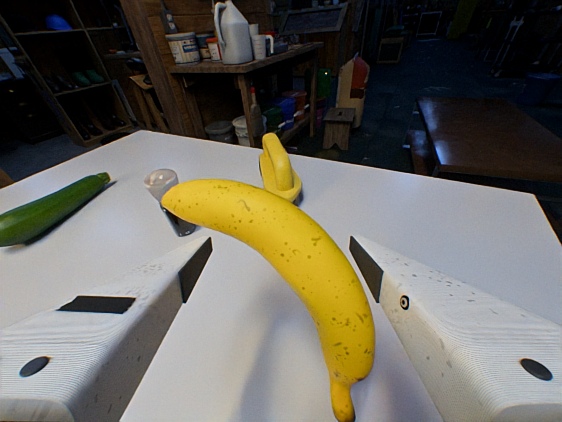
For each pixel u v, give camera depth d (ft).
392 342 0.668
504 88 10.931
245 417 0.565
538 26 15.547
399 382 0.594
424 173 4.870
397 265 0.291
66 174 1.721
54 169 1.810
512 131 4.091
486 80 12.321
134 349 0.202
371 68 17.707
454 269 0.837
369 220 1.073
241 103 7.048
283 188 1.103
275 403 0.582
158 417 0.578
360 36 17.725
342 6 14.328
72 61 8.412
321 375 0.620
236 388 0.613
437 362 0.184
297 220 0.345
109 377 0.172
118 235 1.133
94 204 1.369
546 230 0.942
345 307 0.329
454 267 0.843
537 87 8.477
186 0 4.666
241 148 1.830
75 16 7.970
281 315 0.757
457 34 28.522
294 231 0.339
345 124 6.653
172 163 1.719
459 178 4.627
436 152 3.739
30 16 7.631
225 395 0.603
